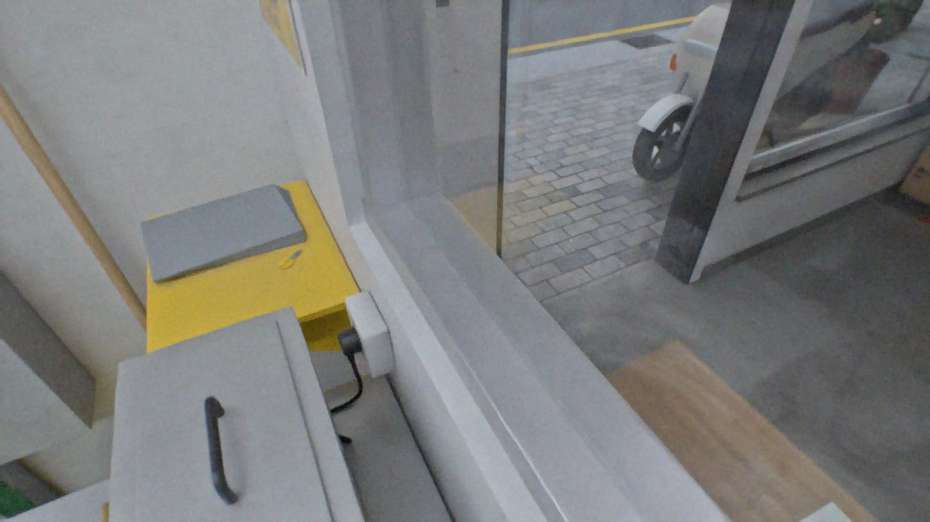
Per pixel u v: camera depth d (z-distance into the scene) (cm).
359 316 62.6
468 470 44.4
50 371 93.8
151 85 83.8
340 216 70.0
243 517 38.1
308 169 90.5
